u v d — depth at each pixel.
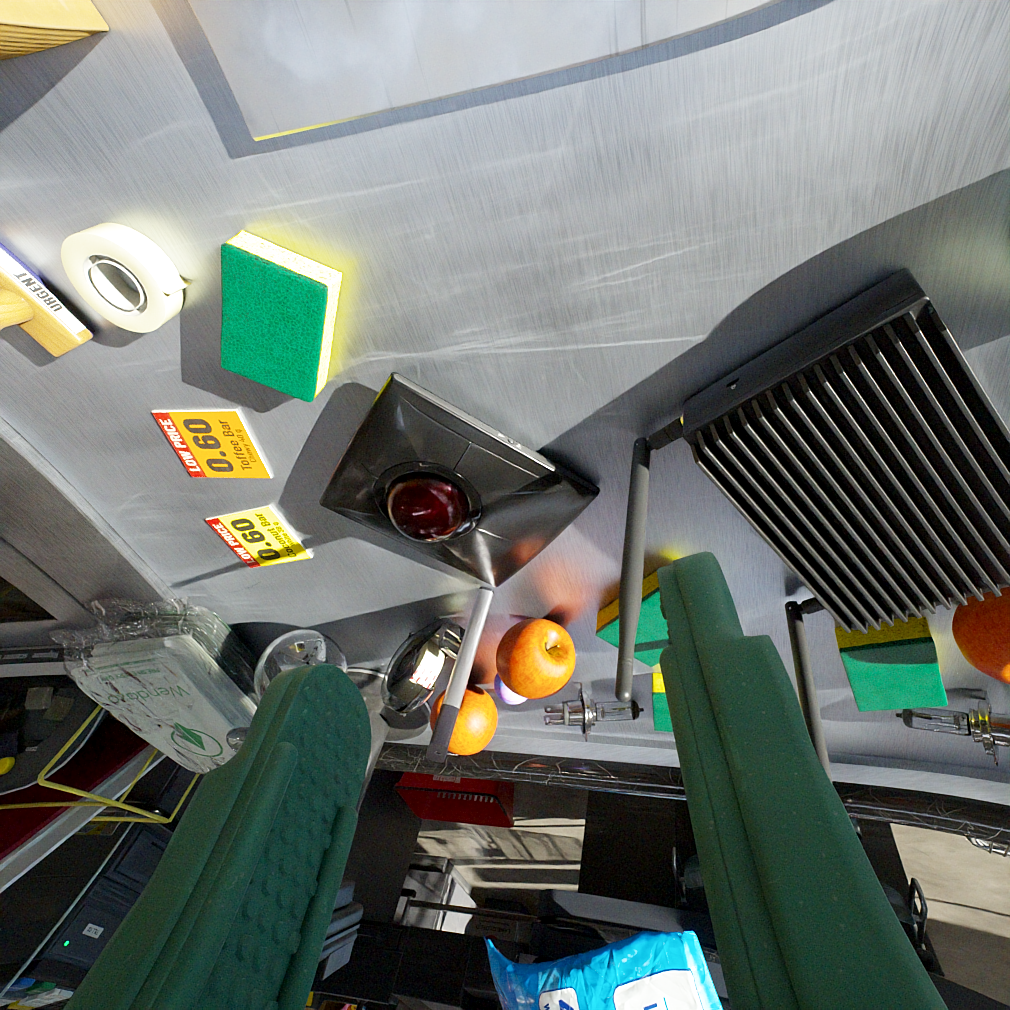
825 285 0.302
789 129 0.264
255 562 0.541
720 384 0.338
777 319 0.317
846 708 0.523
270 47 0.274
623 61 0.259
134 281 0.353
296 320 0.344
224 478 0.478
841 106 0.257
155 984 0.086
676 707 0.088
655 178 0.285
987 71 0.249
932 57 0.247
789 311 0.313
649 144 0.277
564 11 0.246
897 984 0.057
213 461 0.465
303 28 0.267
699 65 0.256
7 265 0.374
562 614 0.512
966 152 0.262
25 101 0.324
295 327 0.348
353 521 0.483
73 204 0.351
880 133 0.261
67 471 0.509
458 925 3.492
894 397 0.295
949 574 0.360
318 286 0.328
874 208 0.278
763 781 0.073
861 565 0.354
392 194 0.312
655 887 1.680
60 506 0.527
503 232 0.314
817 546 0.363
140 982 0.087
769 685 0.083
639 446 0.365
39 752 0.661
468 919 3.615
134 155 0.326
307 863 0.114
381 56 0.267
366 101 0.279
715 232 0.296
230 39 0.276
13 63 0.315
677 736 0.085
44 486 0.513
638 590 0.284
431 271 0.335
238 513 0.500
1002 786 0.548
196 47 0.289
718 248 0.300
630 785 0.623
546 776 0.647
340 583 0.542
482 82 0.265
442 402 0.370
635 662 0.537
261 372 0.373
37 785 0.712
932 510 0.333
